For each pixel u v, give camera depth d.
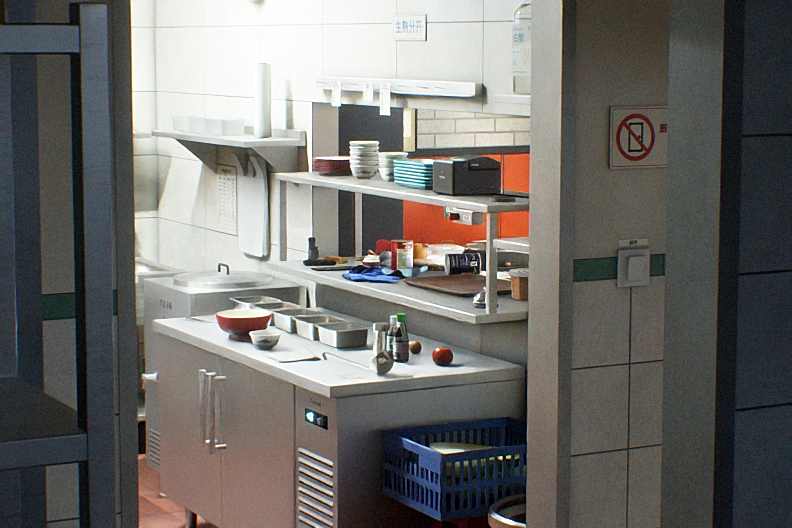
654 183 4.180
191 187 8.326
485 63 6.001
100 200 1.782
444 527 5.672
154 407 7.446
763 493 2.708
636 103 4.133
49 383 3.543
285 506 5.919
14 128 2.108
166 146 8.572
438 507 5.316
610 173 4.119
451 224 9.505
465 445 5.619
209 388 6.277
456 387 5.748
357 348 6.206
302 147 7.267
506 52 5.883
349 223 7.430
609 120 4.102
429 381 5.698
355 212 7.290
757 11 2.607
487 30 5.979
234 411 6.248
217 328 6.634
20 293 2.132
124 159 3.564
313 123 7.184
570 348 4.114
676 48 2.676
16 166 2.114
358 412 5.590
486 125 9.542
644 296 4.201
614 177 4.125
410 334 6.505
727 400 2.653
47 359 3.536
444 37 6.228
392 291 6.298
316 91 7.127
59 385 3.553
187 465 6.664
